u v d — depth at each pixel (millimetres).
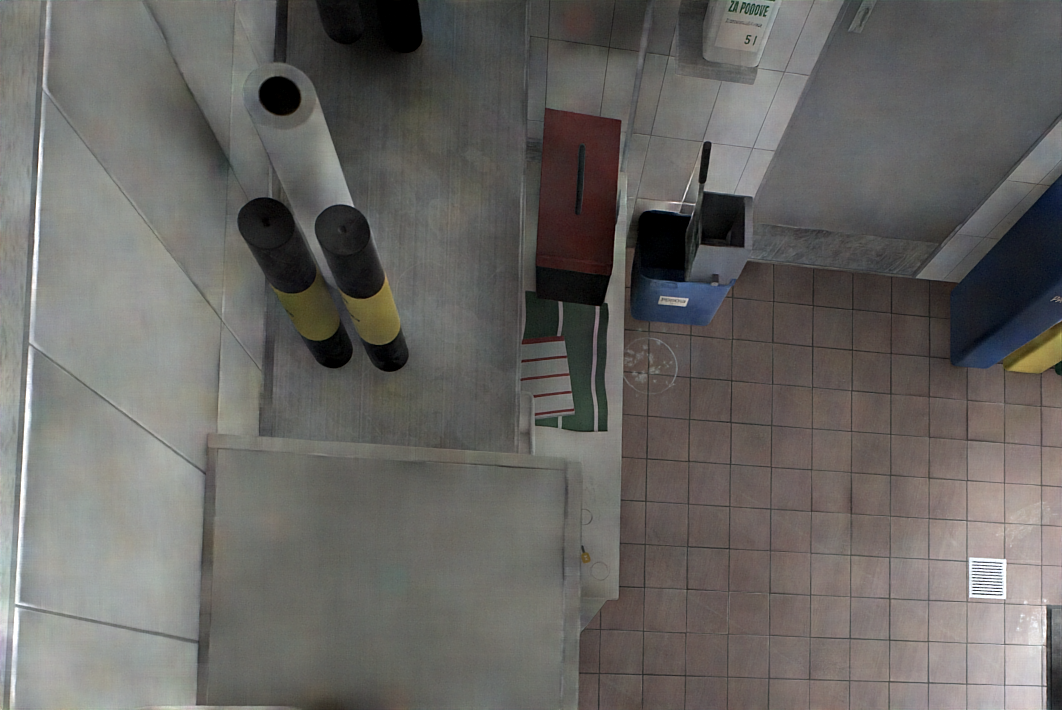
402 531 656
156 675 566
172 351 578
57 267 435
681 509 2554
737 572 2572
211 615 633
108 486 494
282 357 794
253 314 745
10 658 406
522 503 671
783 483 2606
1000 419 2727
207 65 626
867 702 2618
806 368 2634
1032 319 2359
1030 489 2733
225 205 670
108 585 497
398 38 805
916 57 1795
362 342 764
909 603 2653
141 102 523
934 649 2659
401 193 817
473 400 819
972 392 2716
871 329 2673
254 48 730
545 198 1440
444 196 823
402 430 808
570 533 680
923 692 2647
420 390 812
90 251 467
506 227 831
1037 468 2740
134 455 526
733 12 1568
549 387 1571
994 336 2476
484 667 661
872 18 1697
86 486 469
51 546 436
